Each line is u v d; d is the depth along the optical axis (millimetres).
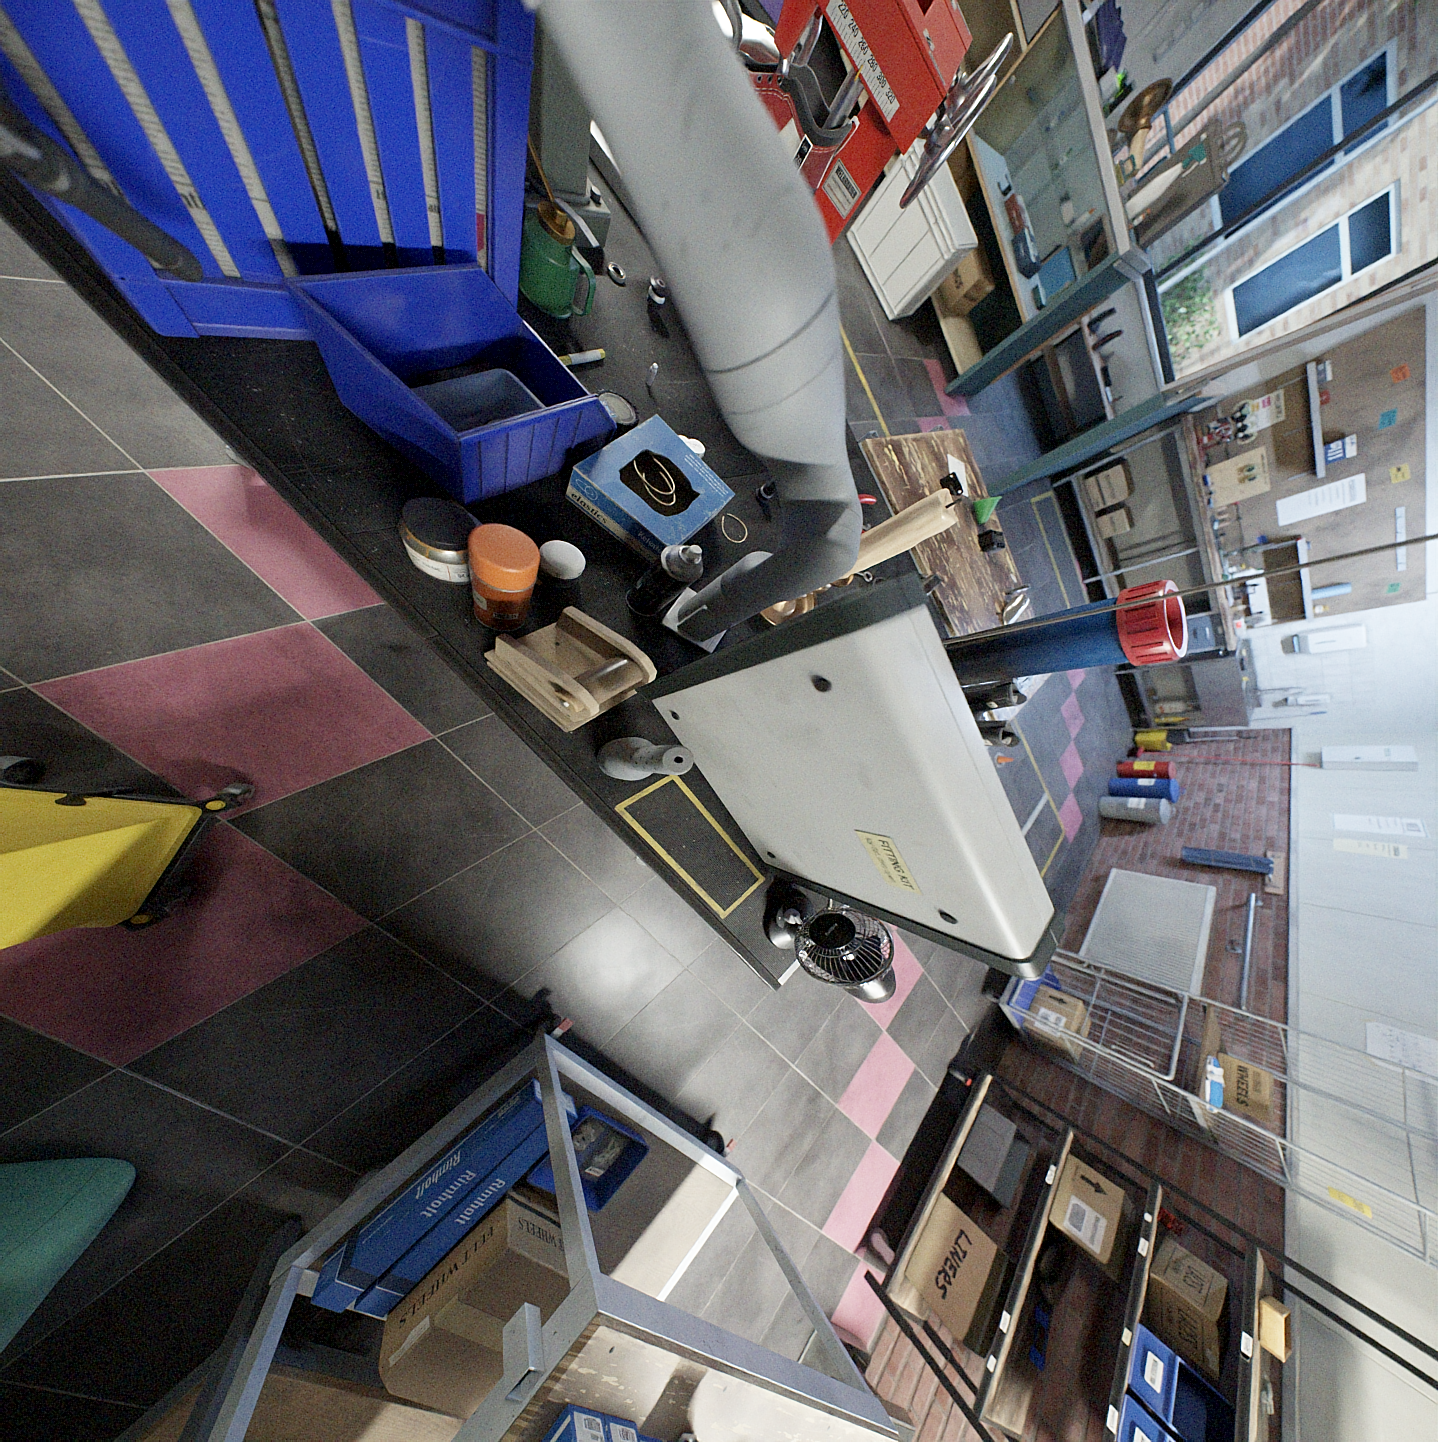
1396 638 3543
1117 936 3073
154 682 853
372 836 1030
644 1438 551
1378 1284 1624
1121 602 429
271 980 921
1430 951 2438
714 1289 1478
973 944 409
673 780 648
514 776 1216
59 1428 743
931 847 360
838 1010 1911
